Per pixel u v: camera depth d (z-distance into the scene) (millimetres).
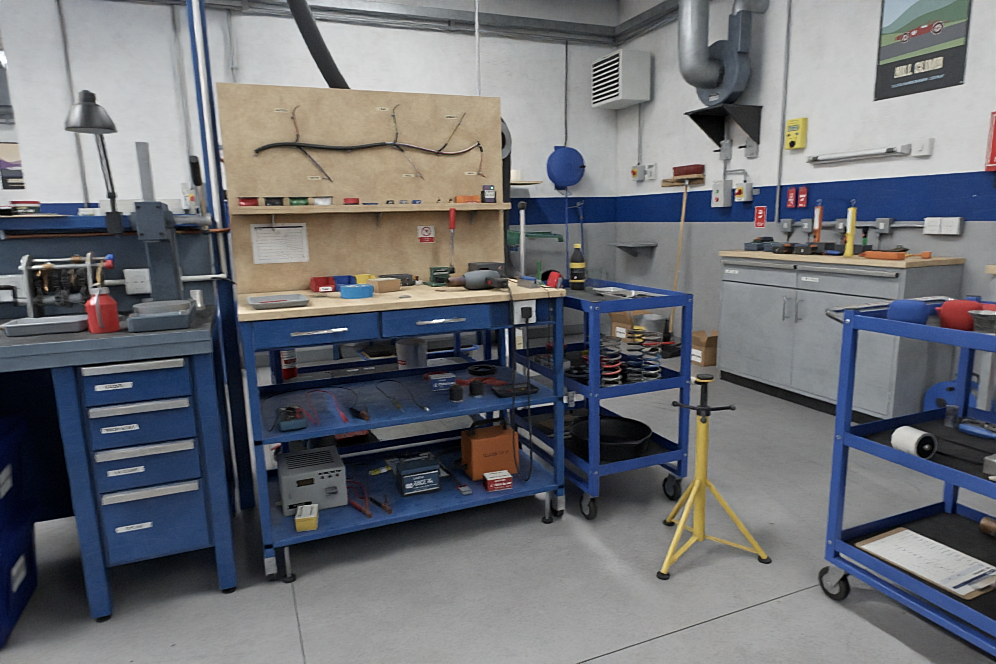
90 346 1734
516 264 5893
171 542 1919
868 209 3743
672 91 5270
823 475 2803
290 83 4904
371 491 2394
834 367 3537
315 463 2287
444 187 2626
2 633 1775
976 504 2497
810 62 4016
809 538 2269
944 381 3369
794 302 3752
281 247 2419
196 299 2260
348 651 1731
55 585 2084
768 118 4367
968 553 1833
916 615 1827
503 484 2376
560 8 5651
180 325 1854
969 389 2002
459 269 2710
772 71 4298
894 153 3527
